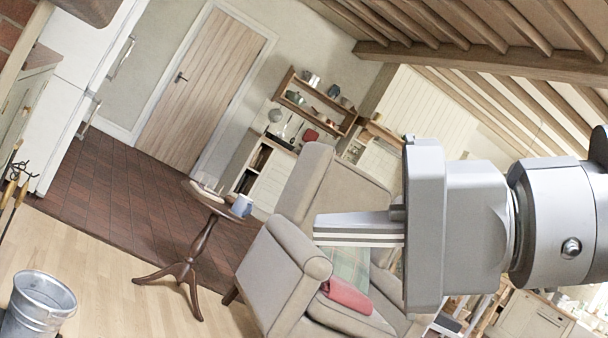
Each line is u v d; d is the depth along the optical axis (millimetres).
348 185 3002
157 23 5935
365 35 6390
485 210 316
